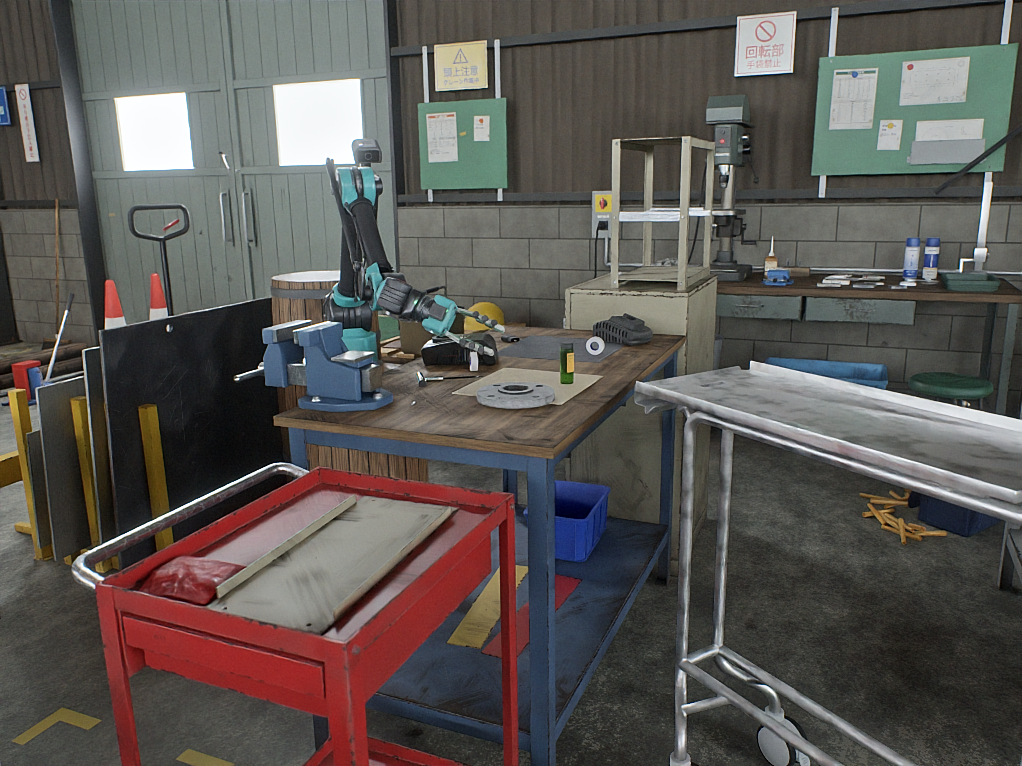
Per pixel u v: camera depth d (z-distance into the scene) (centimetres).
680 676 184.0
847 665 228.4
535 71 515.9
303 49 591.0
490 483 373.0
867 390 159.7
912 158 433.1
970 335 444.2
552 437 157.1
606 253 511.9
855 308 392.2
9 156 716.8
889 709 209.1
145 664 117.7
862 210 451.4
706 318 292.4
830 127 447.9
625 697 215.9
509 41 509.9
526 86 521.9
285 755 196.2
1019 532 262.8
